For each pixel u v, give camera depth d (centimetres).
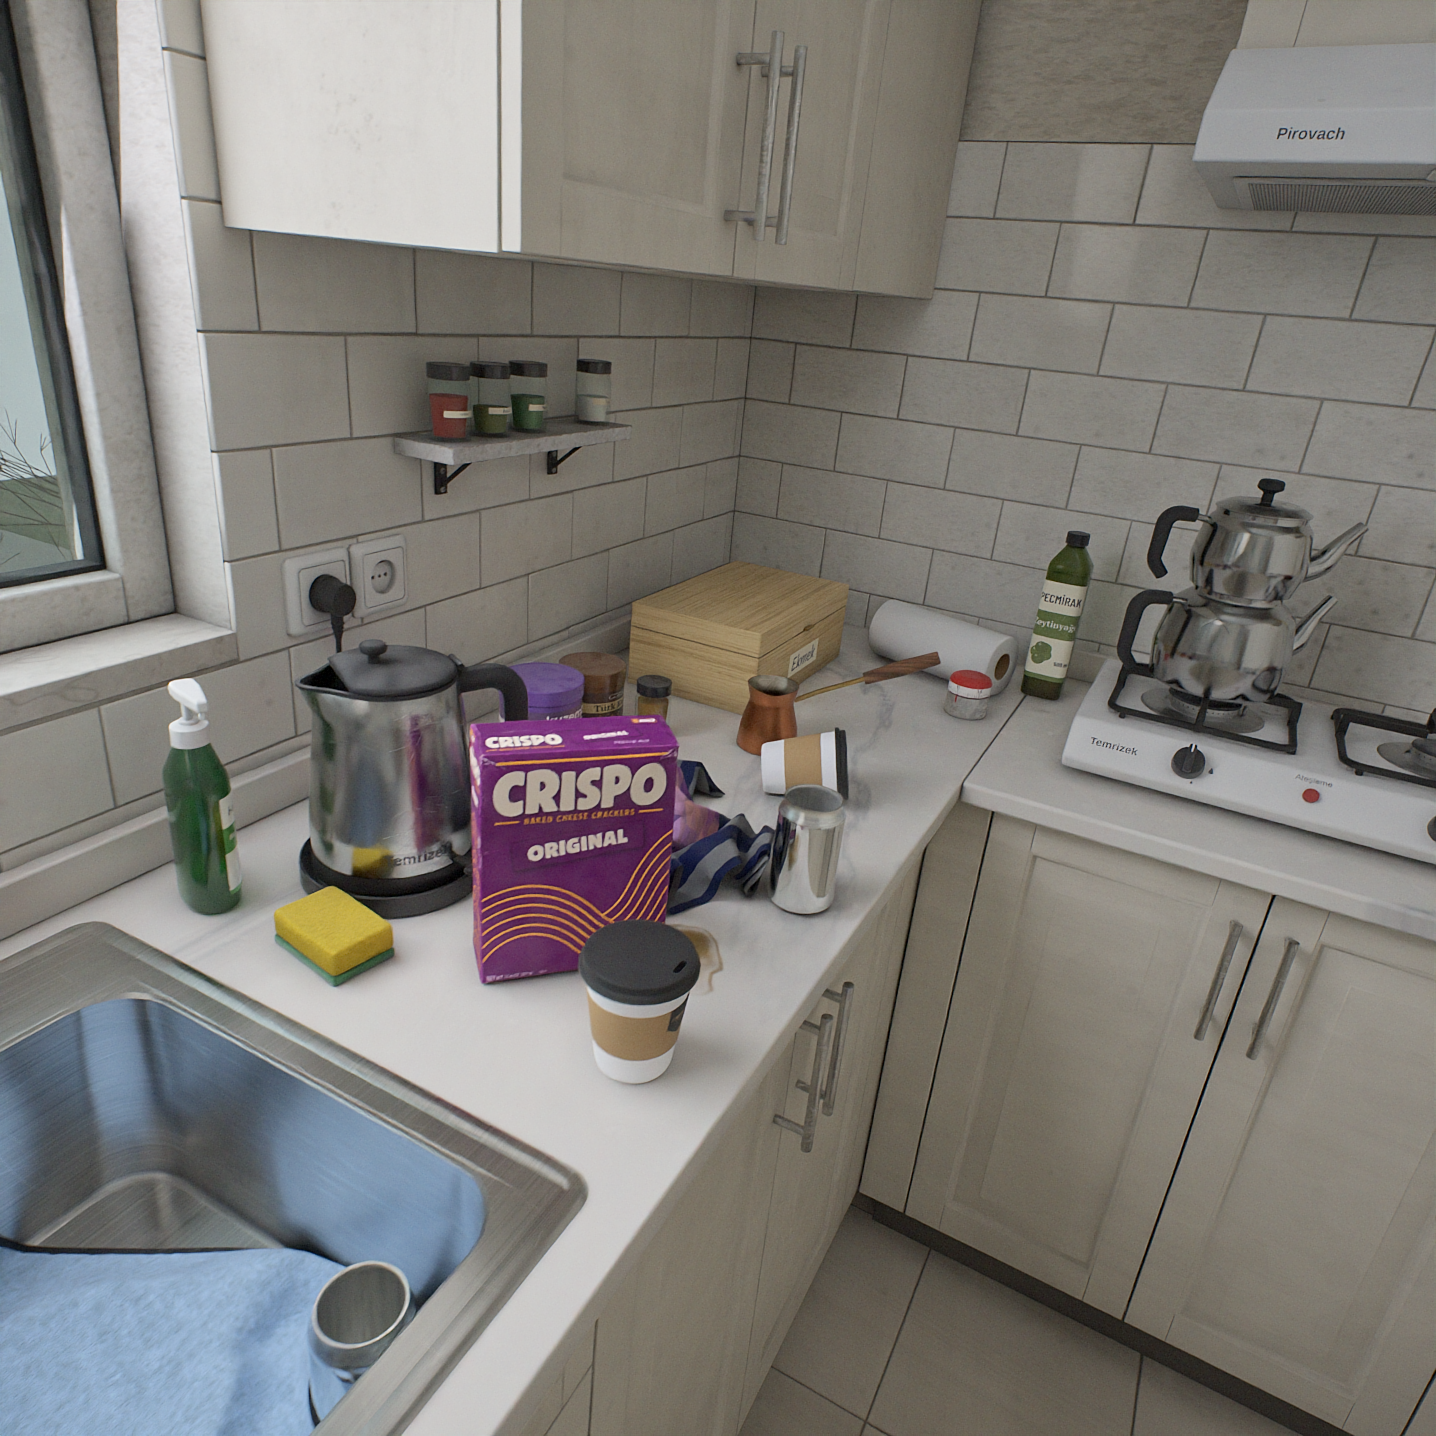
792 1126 102.1
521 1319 57.7
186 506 96.9
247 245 90.0
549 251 77.3
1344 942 116.4
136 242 88.7
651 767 80.1
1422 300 134.3
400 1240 72.1
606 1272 60.9
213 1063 77.8
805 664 155.2
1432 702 147.7
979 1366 151.7
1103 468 158.4
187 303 88.1
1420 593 144.3
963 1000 142.9
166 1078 81.4
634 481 157.0
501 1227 62.8
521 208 73.5
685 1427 103.8
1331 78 100.2
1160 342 149.5
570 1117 71.6
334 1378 61.6
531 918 82.3
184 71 81.6
